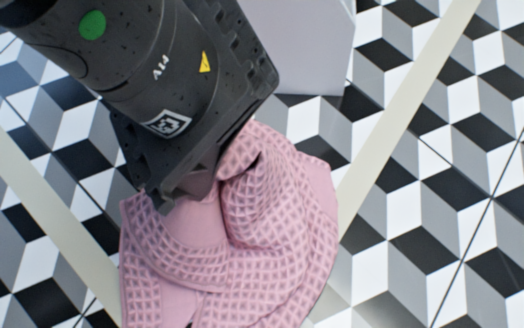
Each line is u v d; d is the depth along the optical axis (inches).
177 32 8.56
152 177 10.14
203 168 12.57
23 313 16.61
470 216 17.89
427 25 21.40
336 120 19.52
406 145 19.06
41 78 20.40
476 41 21.04
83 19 6.81
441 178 18.50
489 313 16.52
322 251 16.53
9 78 20.42
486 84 20.16
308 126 19.42
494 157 18.84
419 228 17.72
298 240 16.26
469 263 17.20
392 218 17.87
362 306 16.63
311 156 18.89
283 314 16.19
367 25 21.41
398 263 17.21
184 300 16.29
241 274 16.67
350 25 16.75
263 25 17.01
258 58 10.03
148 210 14.96
